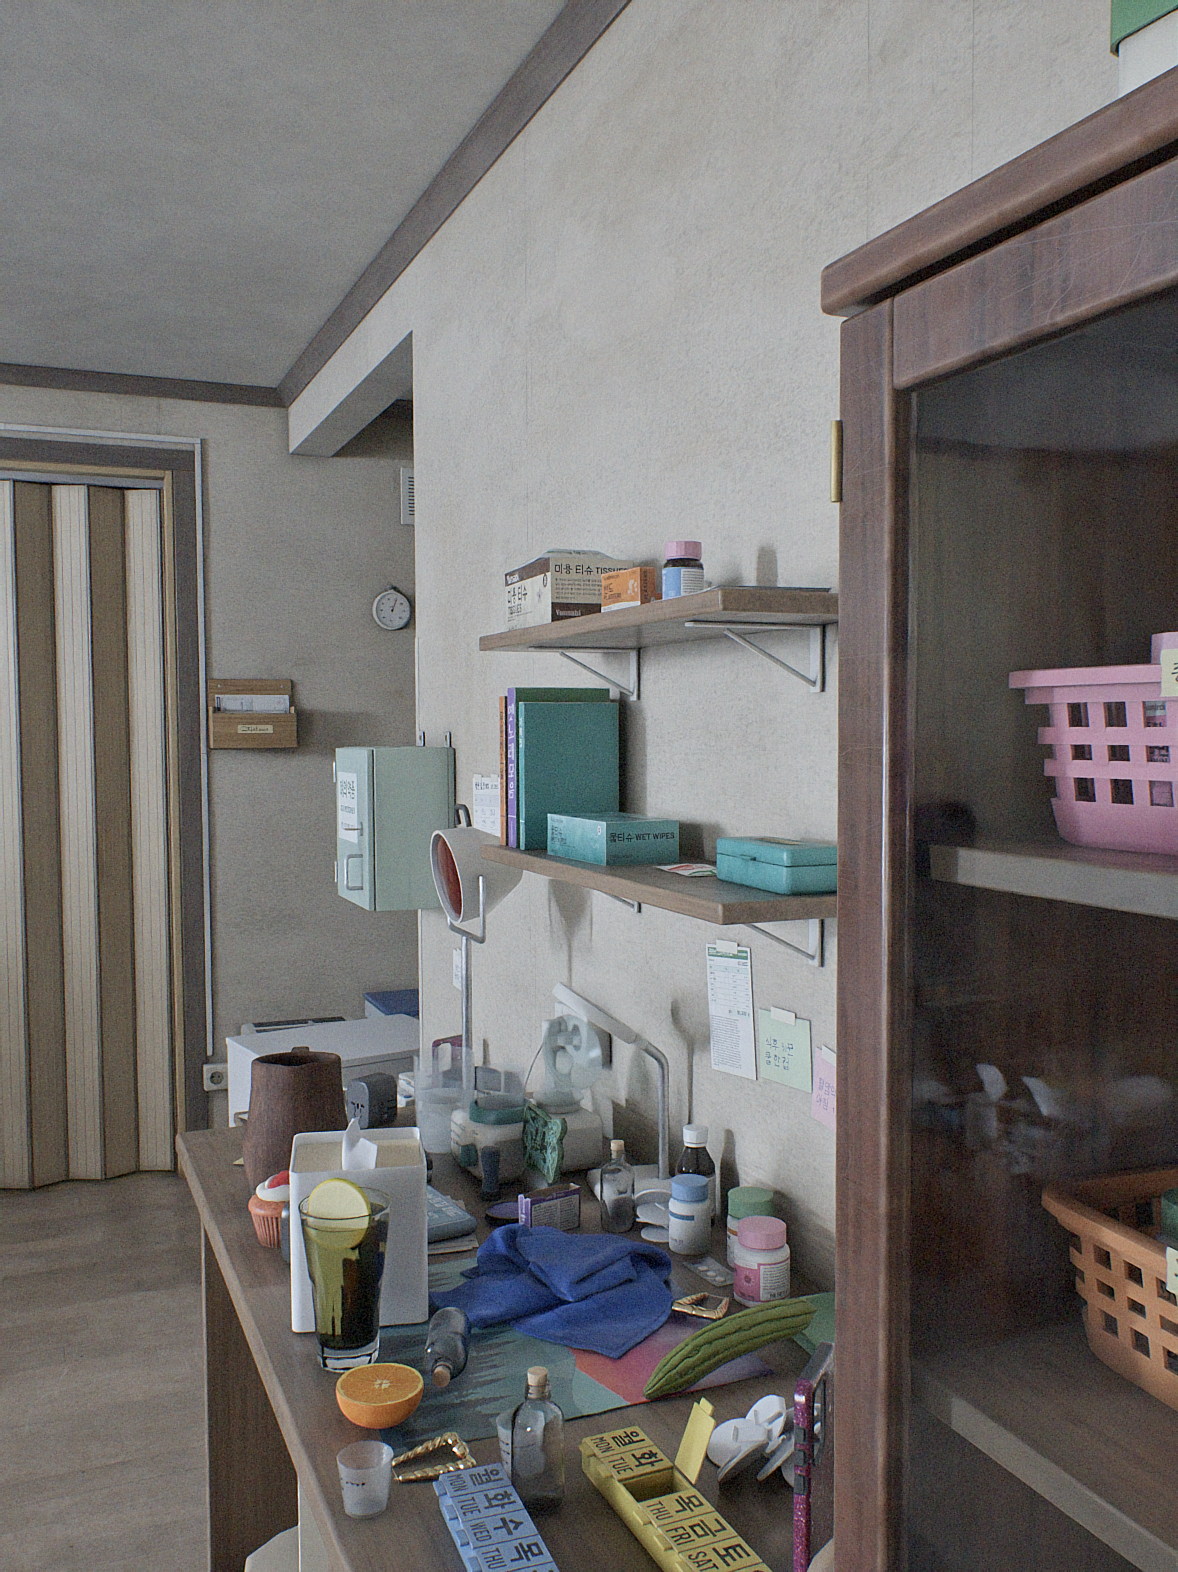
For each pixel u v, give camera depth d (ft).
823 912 4.085
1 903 12.455
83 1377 9.003
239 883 13.014
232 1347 6.365
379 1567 3.052
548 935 6.895
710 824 5.244
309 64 6.557
